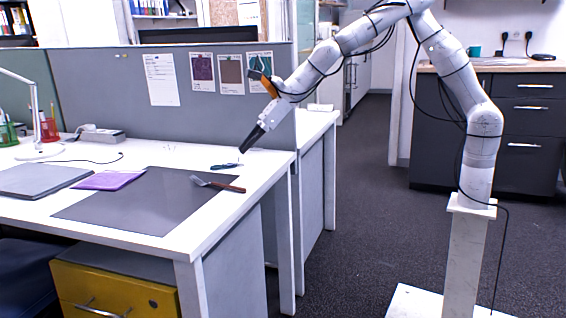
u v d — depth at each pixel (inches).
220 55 54.93
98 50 62.86
